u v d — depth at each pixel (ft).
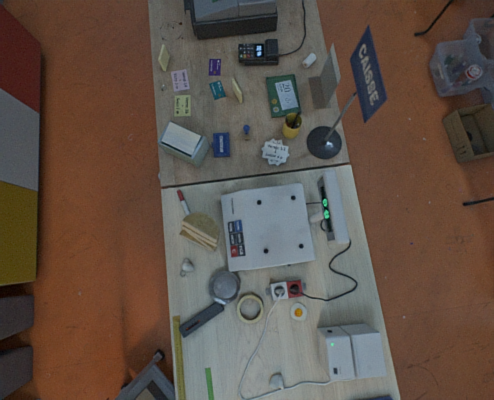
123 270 6.458
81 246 6.560
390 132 7.190
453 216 6.762
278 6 4.436
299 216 3.473
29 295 6.217
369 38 2.378
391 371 3.391
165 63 4.136
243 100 4.103
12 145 5.962
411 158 7.052
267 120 4.042
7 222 5.591
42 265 6.468
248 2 3.821
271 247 3.395
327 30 7.792
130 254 6.531
